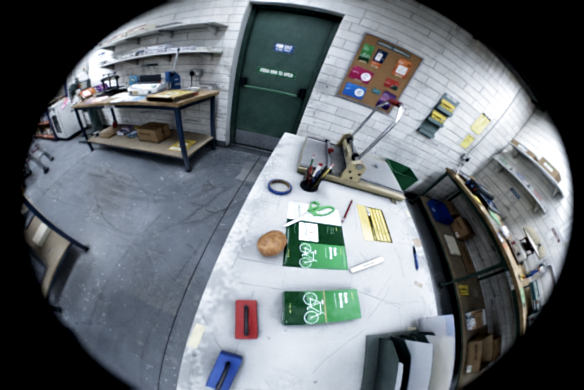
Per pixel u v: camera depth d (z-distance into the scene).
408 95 1.258
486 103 0.993
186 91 1.080
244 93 1.610
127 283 0.766
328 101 1.486
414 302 0.449
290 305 0.356
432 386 0.134
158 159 1.647
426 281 0.522
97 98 0.886
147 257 0.947
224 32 0.885
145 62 1.021
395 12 0.542
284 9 0.738
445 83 1.022
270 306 0.367
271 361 0.264
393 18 0.611
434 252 1.730
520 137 1.020
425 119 1.420
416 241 0.667
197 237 1.186
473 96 1.004
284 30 0.970
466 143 1.493
